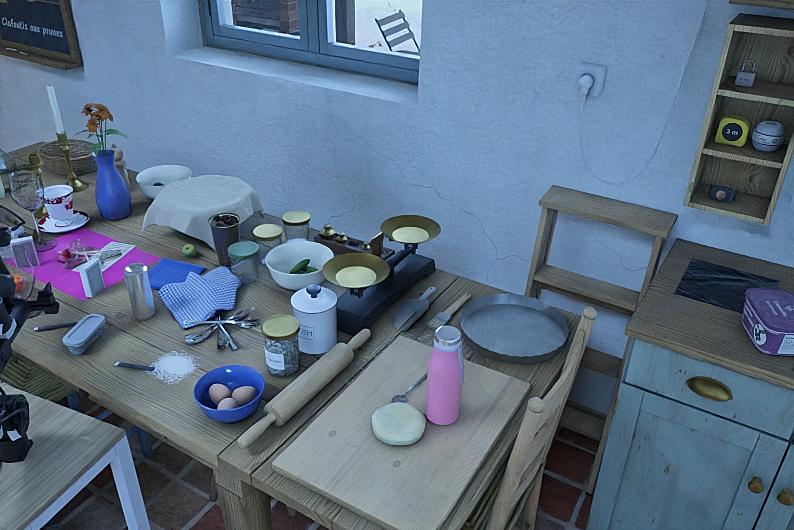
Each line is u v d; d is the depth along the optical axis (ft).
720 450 5.438
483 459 4.499
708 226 6.421
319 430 4.666
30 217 7.505
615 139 6.543
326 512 4.160
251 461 4.503
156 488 7.432
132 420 5.497
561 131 6.797
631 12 5.982
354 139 8.256
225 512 5.303
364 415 4.798
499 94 6.989
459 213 7.887
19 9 10.585
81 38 10.216
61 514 7.122
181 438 4.711
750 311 5.178
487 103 7.104
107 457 4.848
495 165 7.360
